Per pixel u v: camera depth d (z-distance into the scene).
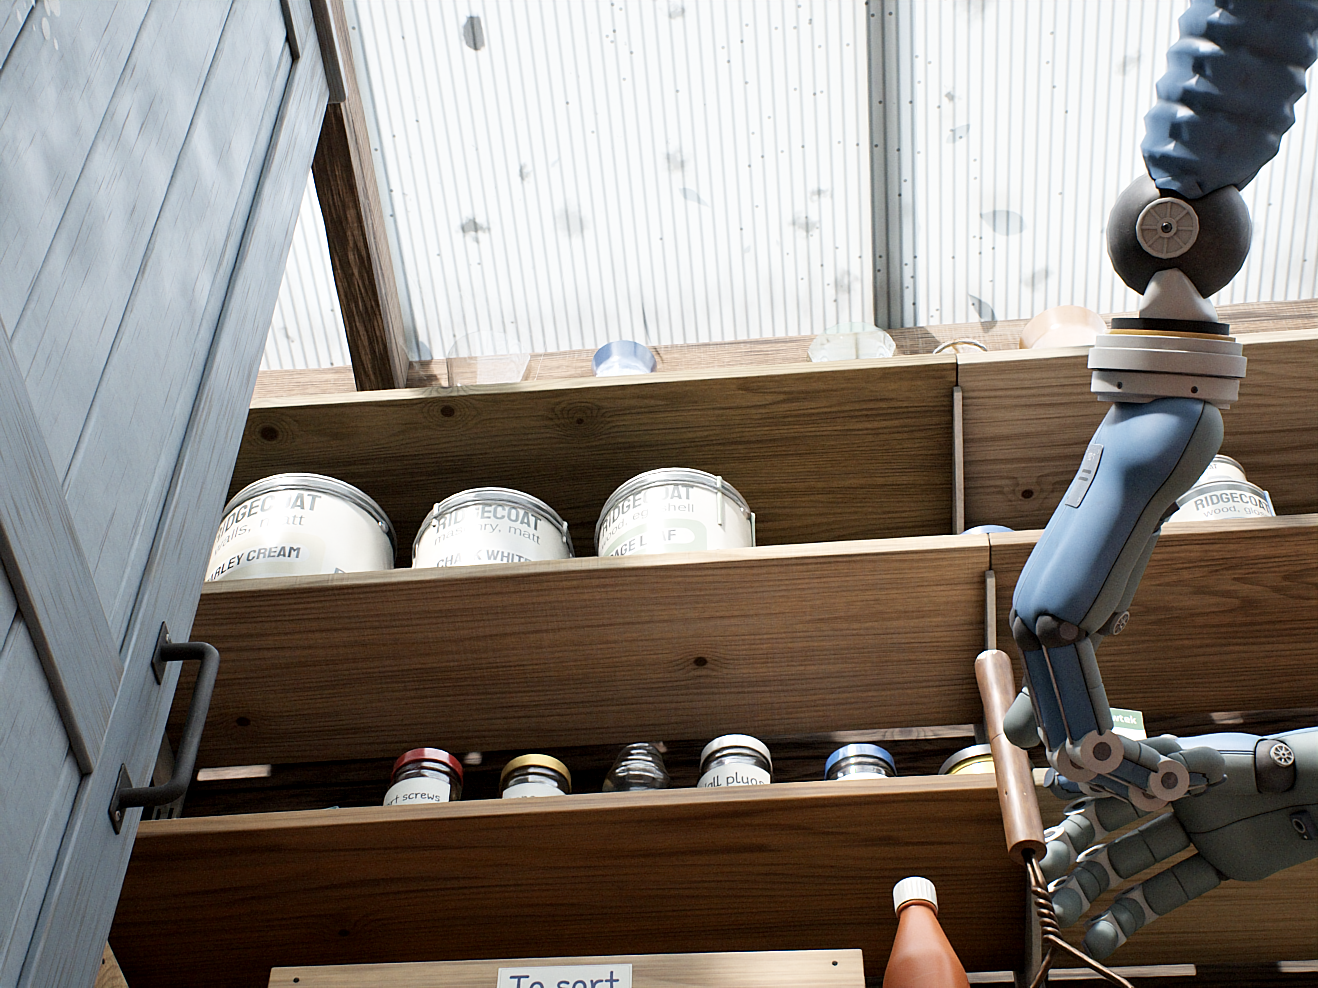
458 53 2.417
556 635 2.024
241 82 1.775
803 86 2.435
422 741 2.117
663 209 2.529
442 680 2.063
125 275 1.424
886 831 1.751
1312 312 2.557
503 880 1.793
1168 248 1.215
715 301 2.602
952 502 2.292
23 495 1.186
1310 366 2.175
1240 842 1.596
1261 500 2.062
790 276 2.580
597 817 1.743
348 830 1.754
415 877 1.791
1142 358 1.216
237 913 1.821
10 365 1.180
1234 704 2.076
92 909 1.260
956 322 2.616
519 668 2.053
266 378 2.642
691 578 1.977
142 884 1.797
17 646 1.183
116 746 1.319
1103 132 2.465
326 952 1.854
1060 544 1.242
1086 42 2.401
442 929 1.834
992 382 2.190
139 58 1.493
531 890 1.801
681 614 2.006
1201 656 2.035
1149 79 2.427
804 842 1.761
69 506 1.281
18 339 1.219
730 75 2.428
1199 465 1.208
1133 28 2.391
